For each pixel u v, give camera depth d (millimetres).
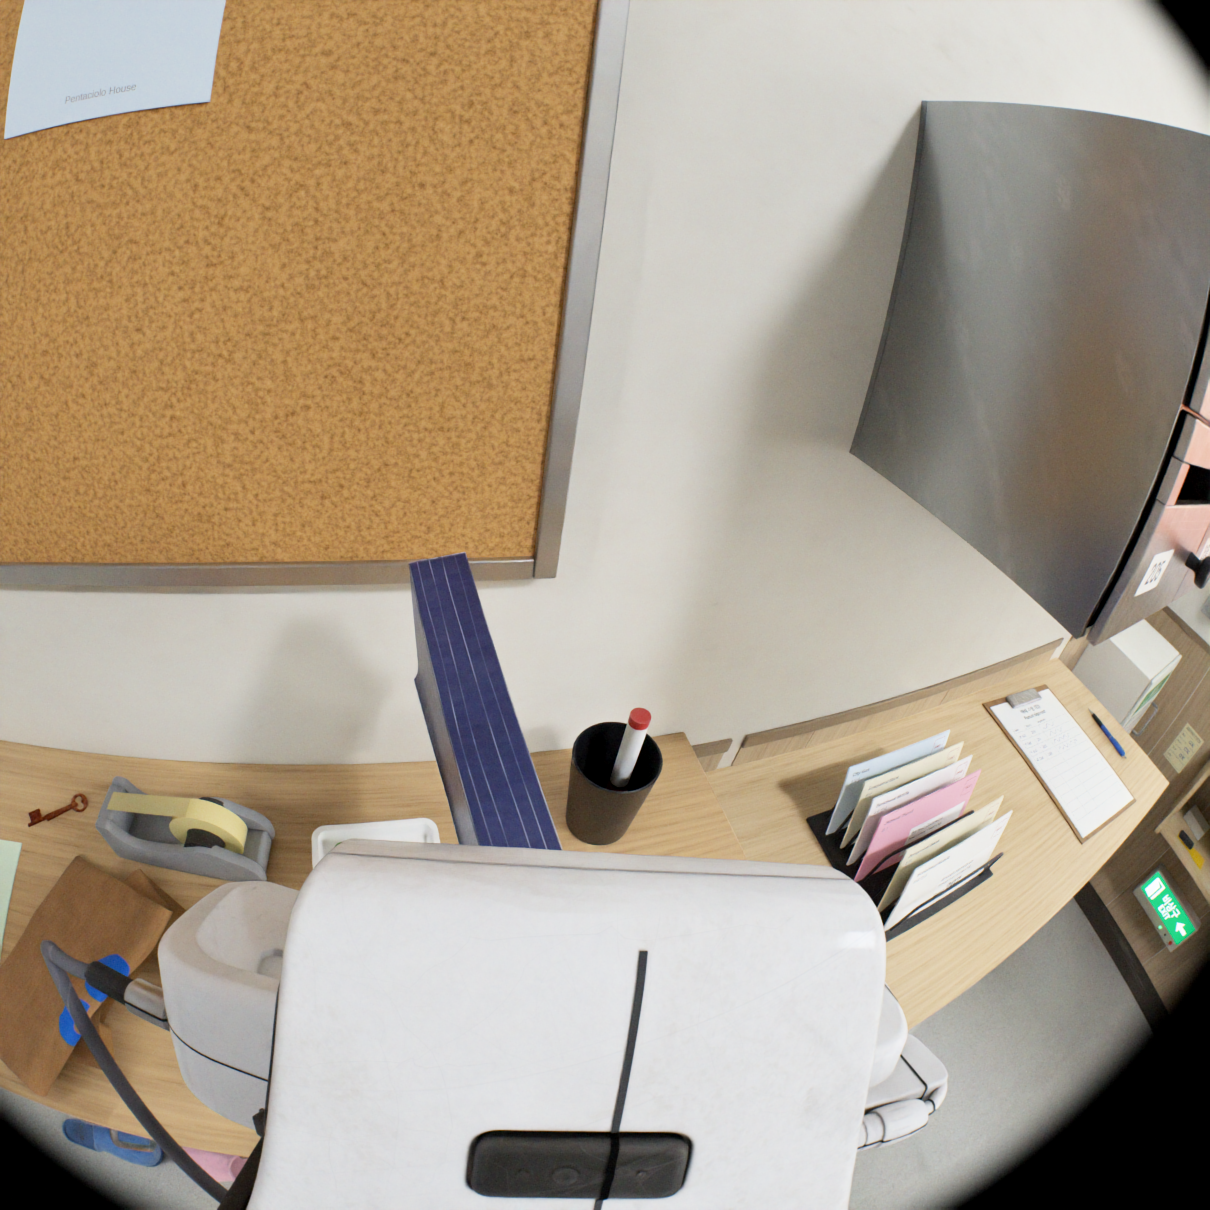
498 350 341
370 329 318
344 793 485
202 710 449
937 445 359
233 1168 505
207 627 408
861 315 393
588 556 450
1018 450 287
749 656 559
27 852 328
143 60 201
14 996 199
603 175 295
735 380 400
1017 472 289
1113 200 181
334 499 366
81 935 272
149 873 362
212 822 364
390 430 352
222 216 264
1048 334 253
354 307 310
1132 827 482
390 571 396
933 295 345
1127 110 312
